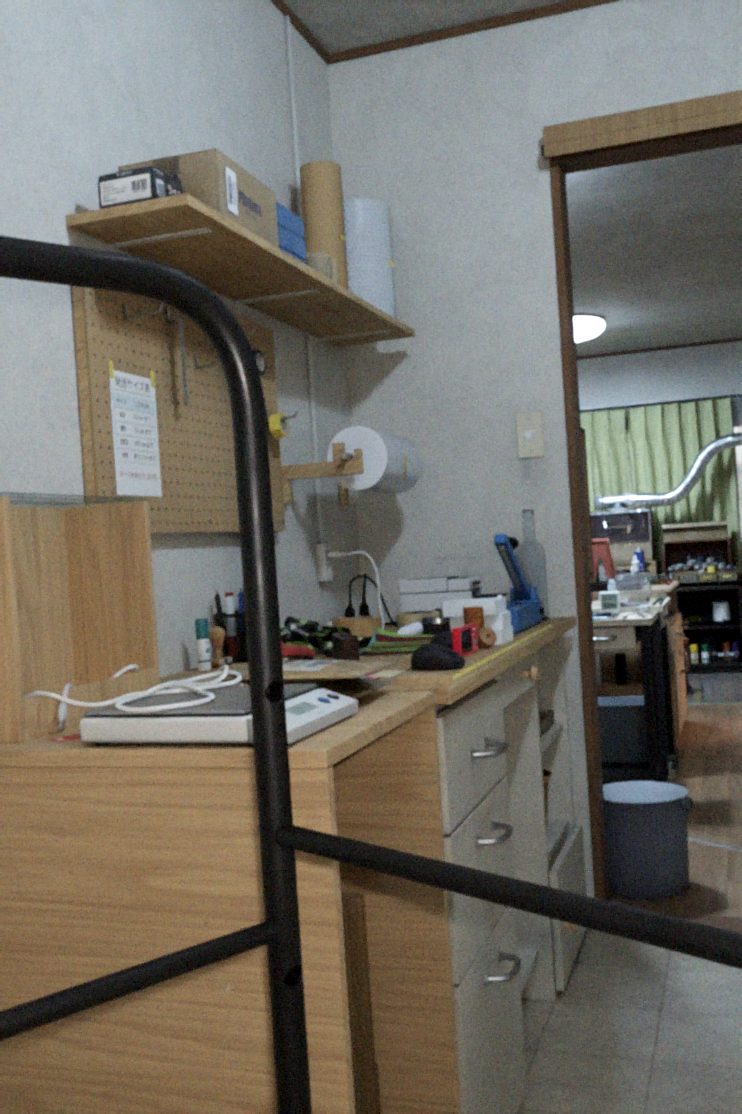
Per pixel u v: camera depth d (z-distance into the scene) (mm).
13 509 1547
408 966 1548
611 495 8007
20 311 1633
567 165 2846
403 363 2965
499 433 2885
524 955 2365
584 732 2838
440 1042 1536
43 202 1704
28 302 1653
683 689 5560
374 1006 1567
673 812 3027
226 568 2239
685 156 4002
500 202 2865
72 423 1745
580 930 2660
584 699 2826
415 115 2932
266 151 2563
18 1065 1272
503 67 2851
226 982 1181
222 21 2372
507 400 2876
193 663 2082
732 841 3520
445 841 1577
